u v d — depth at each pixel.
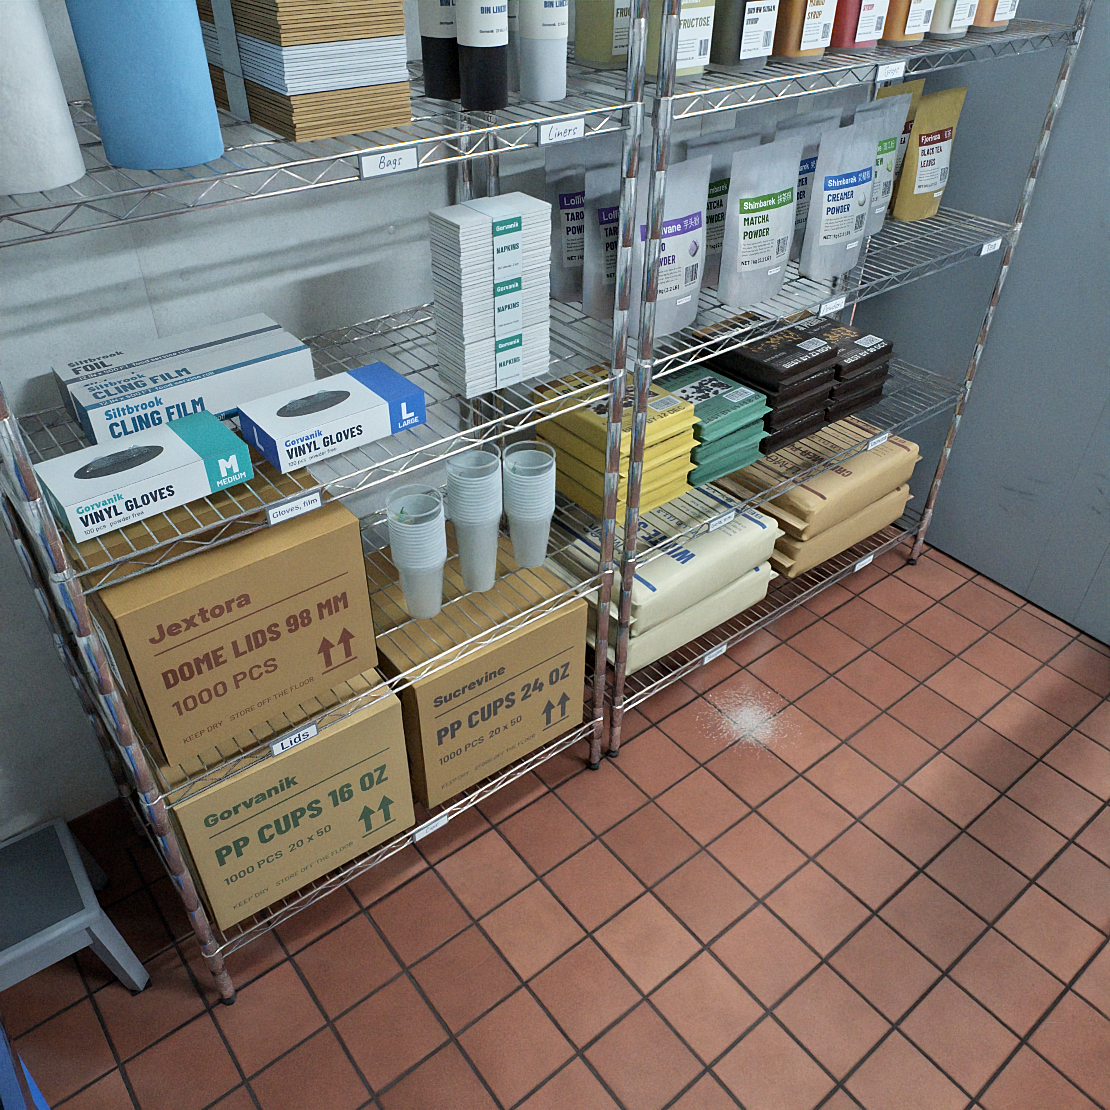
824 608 2.589
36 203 1.293
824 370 2.096
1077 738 2.220
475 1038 1.644
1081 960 1.775
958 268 2.427
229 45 1.122
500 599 1.810
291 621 1.391
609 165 1.564
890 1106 1.564
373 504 1.942
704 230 1.610
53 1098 1.556
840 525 2.421
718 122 2.033
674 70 1.287
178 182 0.953
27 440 1.440
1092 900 1.877
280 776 1.507
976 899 1.875
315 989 1.710
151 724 1.323
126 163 0.980
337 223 1.588
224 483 1.236
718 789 2.086
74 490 1.138
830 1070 1.609
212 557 1.301
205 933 1.544
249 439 1.326
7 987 1.537
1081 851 1.969
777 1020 1.678
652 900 1.864
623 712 2.074
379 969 1.742
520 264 1.384
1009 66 2.149
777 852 1.957
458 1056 1.619
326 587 1.402
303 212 1.541
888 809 2.048
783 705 2.293
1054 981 1.741
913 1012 1.691
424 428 1.929
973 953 1.783
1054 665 2.420
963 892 1.887
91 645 1.147
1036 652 2.458
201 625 1.289
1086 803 2.069
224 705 1.386
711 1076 1.598
